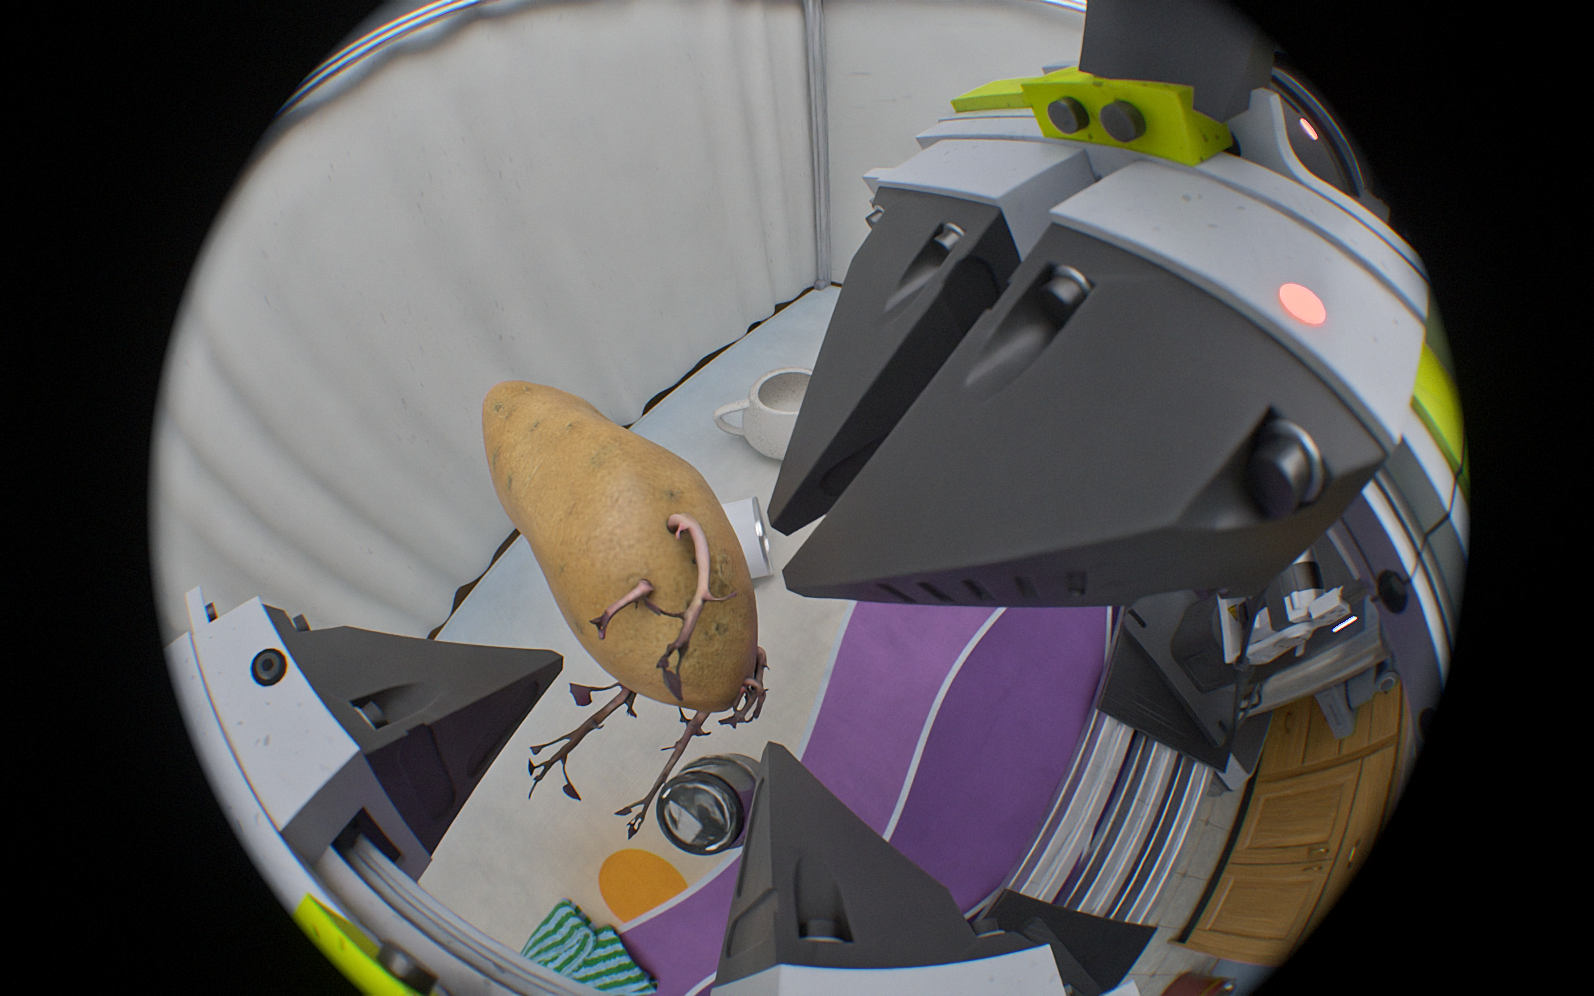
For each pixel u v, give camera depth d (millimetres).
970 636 366
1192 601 300
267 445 115
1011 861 235
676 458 92
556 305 367
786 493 71
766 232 591
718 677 83
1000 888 217
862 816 278
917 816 274
